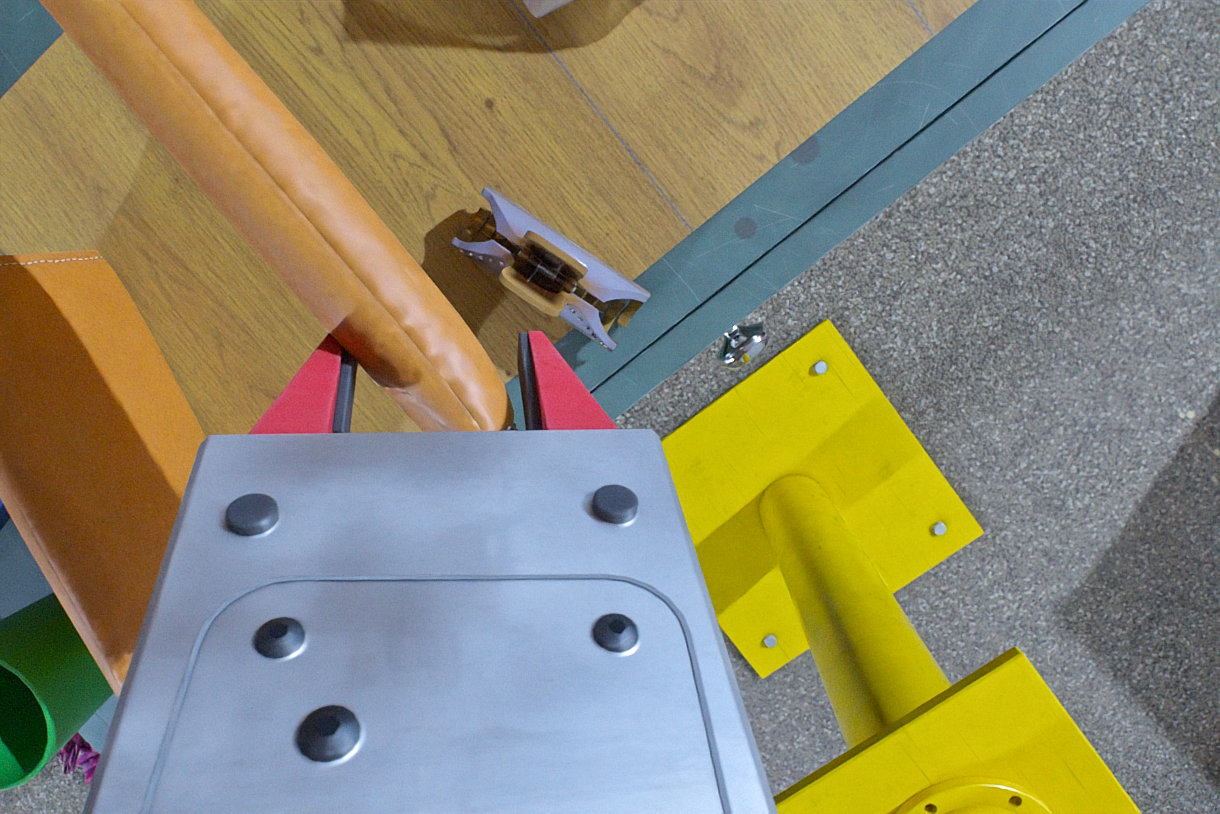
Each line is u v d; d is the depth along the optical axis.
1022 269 1.211
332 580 0.099
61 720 0.381
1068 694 1.346
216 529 0.103
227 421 0.432
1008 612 1.323
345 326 0.165
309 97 0.395
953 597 1.323
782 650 1.345
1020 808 0.564
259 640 0.091
